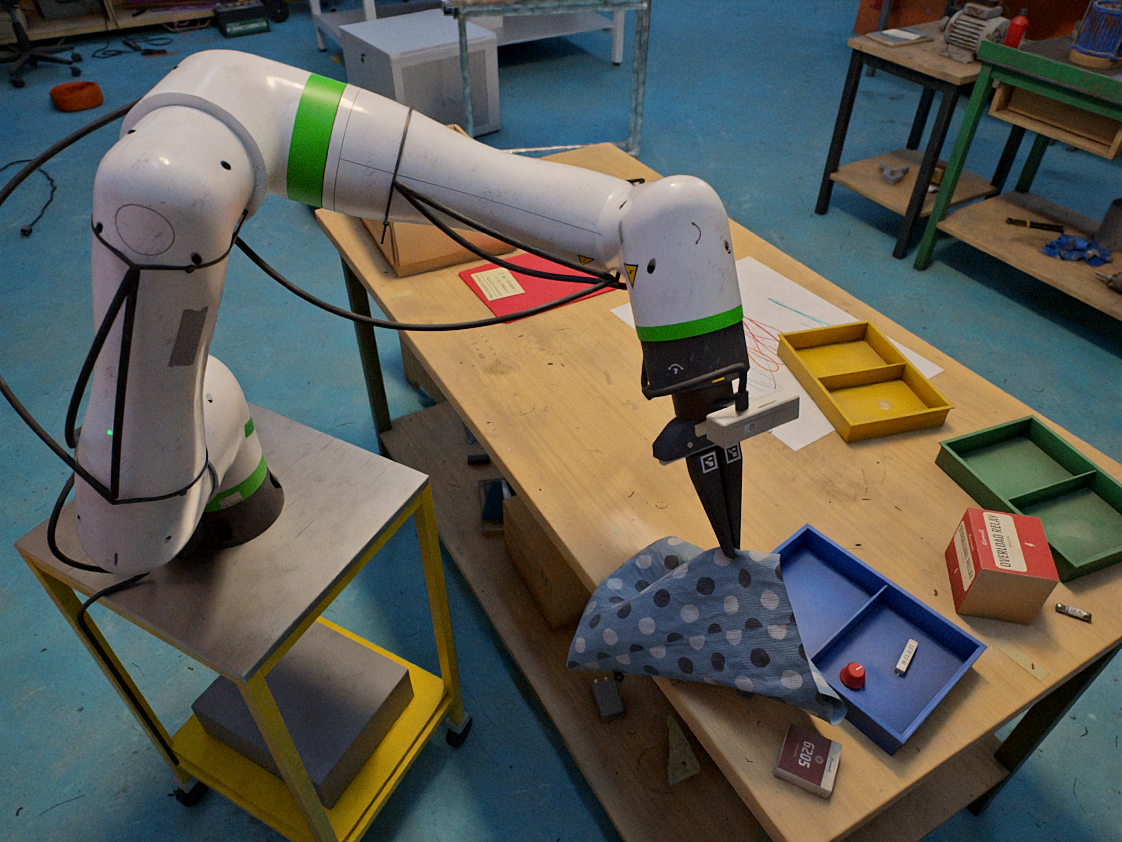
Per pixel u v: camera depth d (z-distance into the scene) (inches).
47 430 98.71
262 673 38.78
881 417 47.10
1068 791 64.92
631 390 51.68
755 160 159.67
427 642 75.67
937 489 44.90
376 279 62.17
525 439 48.14
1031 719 55.14
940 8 201.89
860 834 55.32
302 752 54.56
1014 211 123.73
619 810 56.59
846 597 39.15
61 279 125.82
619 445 47.72
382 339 113.23
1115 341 112.38
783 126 173.23
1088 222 120.92
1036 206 125.00
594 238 32.08
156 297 25.41
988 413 49.85
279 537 43.75
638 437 48.25
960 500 44.25
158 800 64.57
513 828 62.86
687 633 33.65
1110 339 112.75
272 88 28.77
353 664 59.68
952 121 175.16
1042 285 123.69
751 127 172.85
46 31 211.90
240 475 41.46
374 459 48.40
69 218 141.52
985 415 49.71
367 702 57.35
